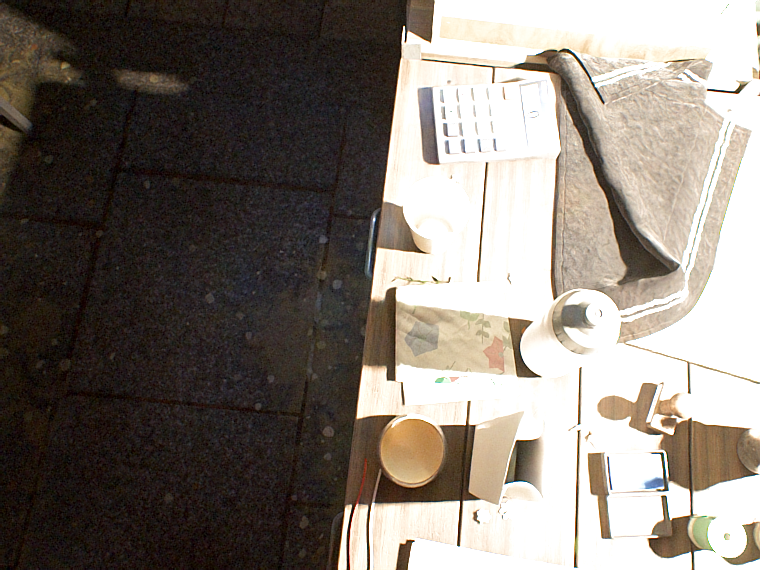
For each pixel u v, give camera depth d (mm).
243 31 1769
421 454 694
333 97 1723
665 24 803
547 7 793
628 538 677
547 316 587
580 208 785
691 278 756
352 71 1748
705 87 835
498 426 555
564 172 799
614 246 774
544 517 688
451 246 770
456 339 733
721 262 779
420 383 719
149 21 1765
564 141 812
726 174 807
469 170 799
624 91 820
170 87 1711
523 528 684
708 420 725
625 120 814
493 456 535
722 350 738
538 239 777
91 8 1772
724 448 717
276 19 1787
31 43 1731
